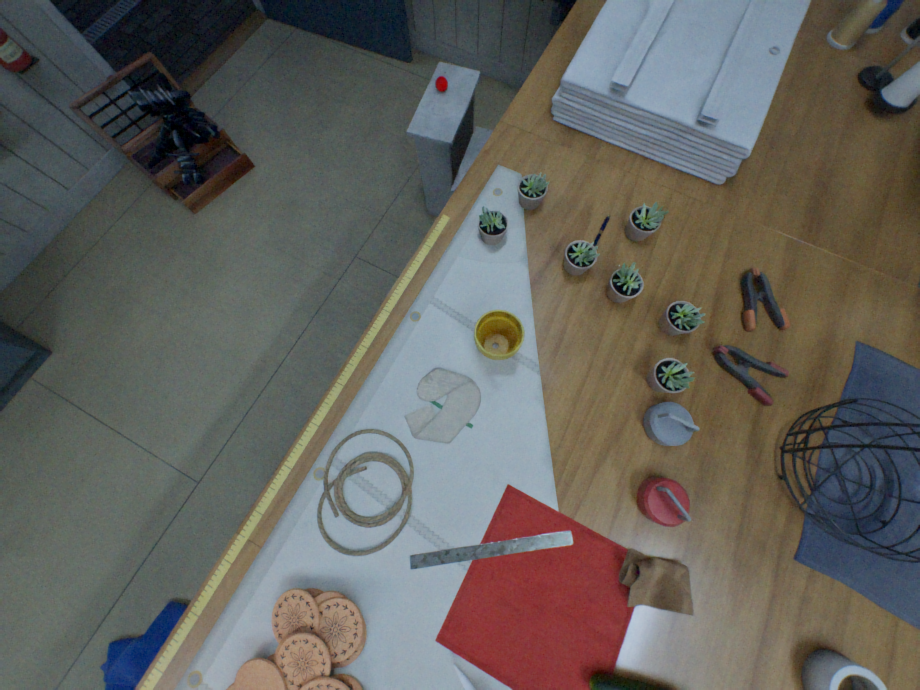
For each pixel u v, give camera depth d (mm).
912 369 762
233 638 629
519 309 803
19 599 1344
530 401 745
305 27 2166
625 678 600
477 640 627
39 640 1307
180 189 1836
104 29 2196
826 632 630
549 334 787
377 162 1910
